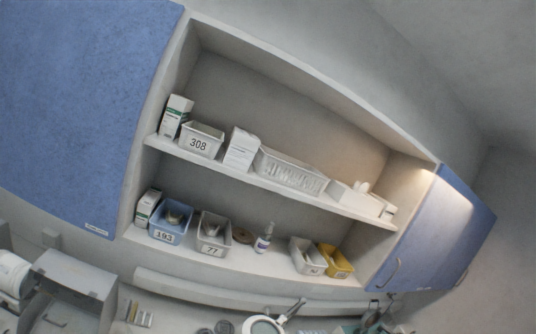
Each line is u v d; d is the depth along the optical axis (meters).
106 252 0.786
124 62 0.360
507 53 0.440
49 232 0.657
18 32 0.255
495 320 0.708
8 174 0.342
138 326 0.686
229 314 0.992
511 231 0.847
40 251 0.678
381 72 0.803
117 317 0.667
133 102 0.390
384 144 0.884
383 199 0.819
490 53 0.505
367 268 0.786
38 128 0.342
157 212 0.608
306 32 0.697
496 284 0.812
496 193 1.027
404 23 0.685
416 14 0.594
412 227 0.695
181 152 0.481
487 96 0.736
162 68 0.398
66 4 0.277
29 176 0.364
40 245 0.695
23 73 0.292
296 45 0.706
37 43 0.283
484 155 1.170
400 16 0.658
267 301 0.988
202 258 0.577
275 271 0.668
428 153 0.626
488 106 0.797
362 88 0.808
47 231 0.654
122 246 0.795
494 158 1.101
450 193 0.702
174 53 0.402
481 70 0.621
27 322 0.371
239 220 0.844
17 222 0.632
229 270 0.590
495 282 0.824
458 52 0.631
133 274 0.848
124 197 0.461
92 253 0.772
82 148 0.387
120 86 0.373
